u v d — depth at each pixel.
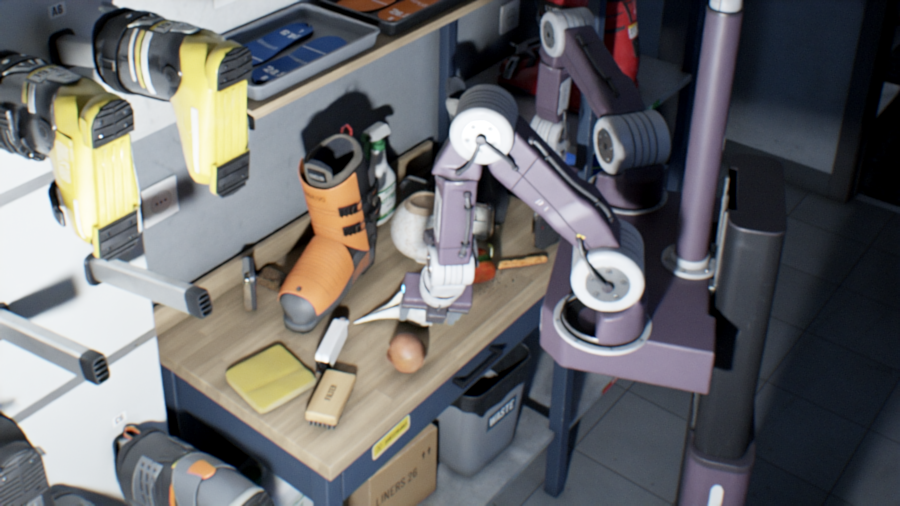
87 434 1.935
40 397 1.824
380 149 2.459
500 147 1.488
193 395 2.159
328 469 1.863
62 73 1.295
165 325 2.180
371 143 2.430
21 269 1.717
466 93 1.538
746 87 4.193
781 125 4.150
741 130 4.272
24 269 1.721
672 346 1.578
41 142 1.295
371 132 2.415
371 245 2.294
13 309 1.727
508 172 1.515
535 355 3.130
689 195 1.685
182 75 1.399
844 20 3.848
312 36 2.174
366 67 2.509
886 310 3.507
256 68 2.014
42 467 1.333
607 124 1.876
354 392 2.025
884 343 3.363
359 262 2.275
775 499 2.816
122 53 1.464
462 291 1.666
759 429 3.039
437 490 2.568
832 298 3.565
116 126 1.258
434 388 2.069
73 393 1.880
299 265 2.221
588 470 2.907
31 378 1.797
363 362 2.099
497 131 1.477
